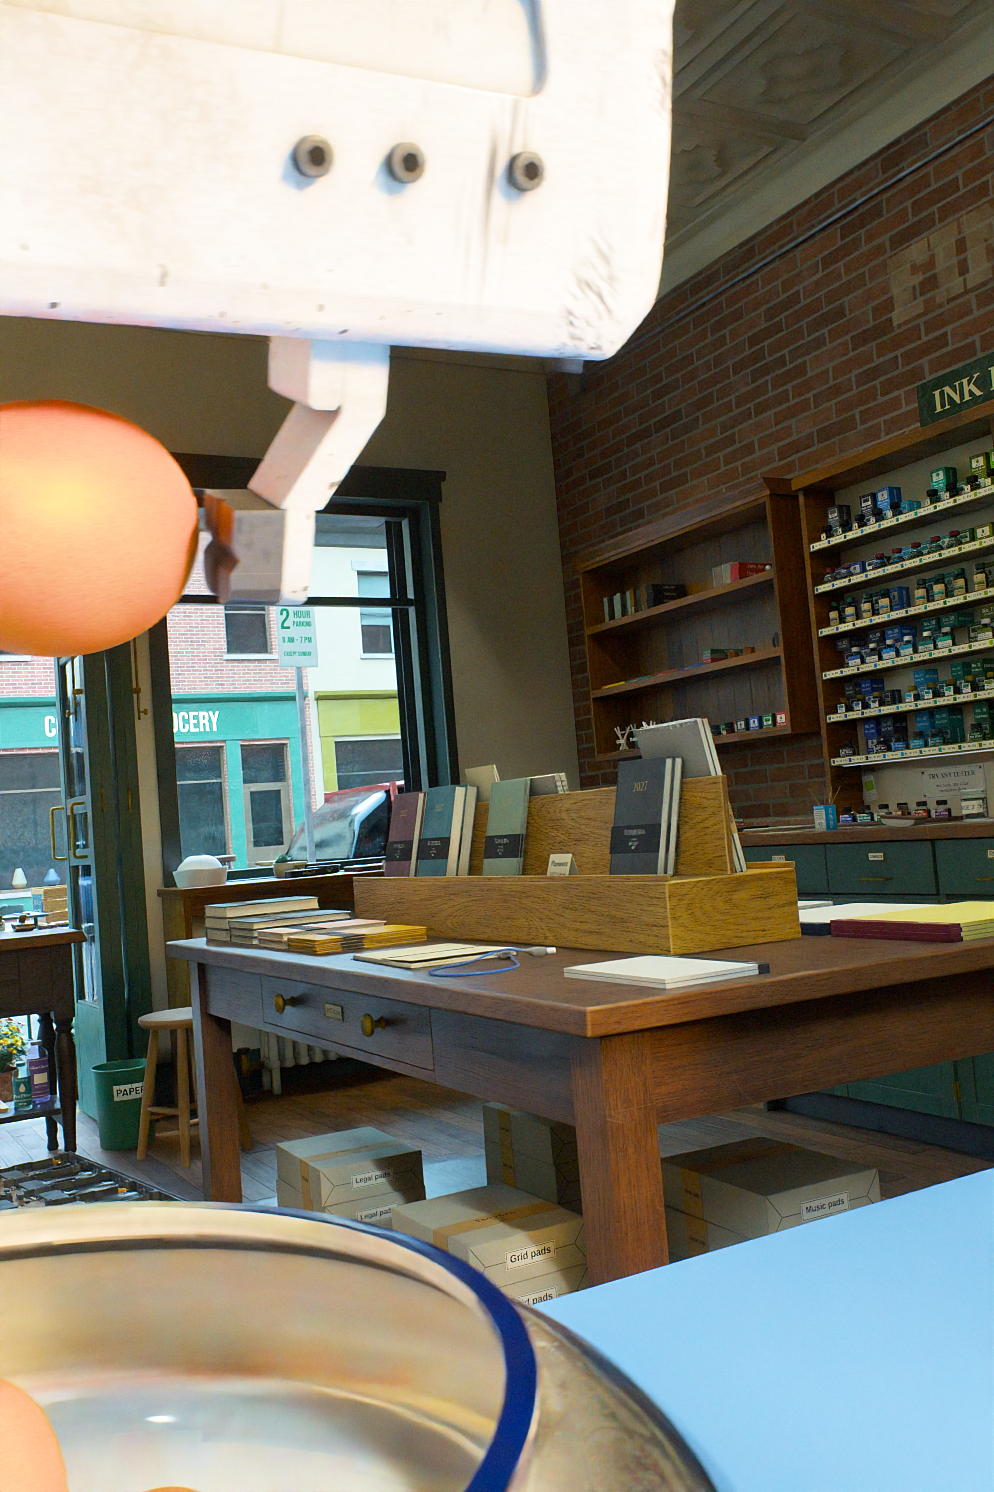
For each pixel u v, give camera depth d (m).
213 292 0.194
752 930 1.807
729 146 4.555
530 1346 0.196
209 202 0.189
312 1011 2.168
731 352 5.110
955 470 4.116
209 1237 0.286
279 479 0.225
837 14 3.837
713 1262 0.559
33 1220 0.294
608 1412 0.190
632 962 1.606
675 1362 0.460
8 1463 0.228
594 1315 0.510
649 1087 1.402
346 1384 0.312
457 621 5.964
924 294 4.253
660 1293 0.528
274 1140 4.352
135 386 5.350
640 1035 1.402
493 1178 2.585
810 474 4.451
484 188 0.207
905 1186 3.291
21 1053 5.305
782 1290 0.520
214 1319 0.325
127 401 5.328
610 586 5.800
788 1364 0.451
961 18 3.899
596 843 2.088
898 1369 0.441
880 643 4.366
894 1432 0.397
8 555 0.197
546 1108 1.505
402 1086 5.107
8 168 0.176
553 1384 0.192
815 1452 0.389
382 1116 4.590
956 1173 3.368
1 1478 0.225
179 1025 4.126
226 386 5.539
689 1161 2.070
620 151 0.215
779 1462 0.385
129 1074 4.401
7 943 4.105
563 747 6.172
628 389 5.732
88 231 0.183
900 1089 3.670
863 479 4.449
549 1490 0.162
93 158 0.180
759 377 4.972
